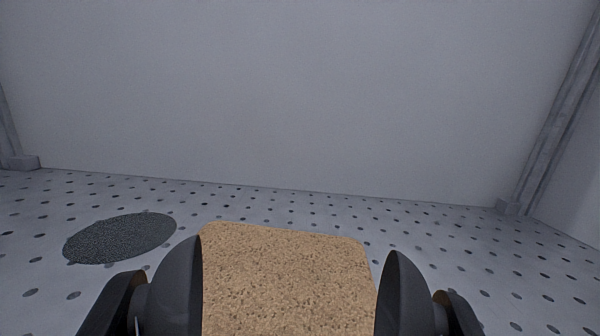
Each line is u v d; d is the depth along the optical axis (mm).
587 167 505
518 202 611
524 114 561
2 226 362
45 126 567
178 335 51
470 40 507
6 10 485
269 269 325
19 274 280
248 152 591
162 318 52
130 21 492
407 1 482
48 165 601
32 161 578
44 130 570
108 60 518
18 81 532
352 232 448
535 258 425
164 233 385
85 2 480
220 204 505
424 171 610
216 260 331
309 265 341
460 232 492
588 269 409
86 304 252
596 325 293
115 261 315
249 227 422
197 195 536
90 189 512
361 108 555
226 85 536
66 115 558
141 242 359
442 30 500
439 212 581
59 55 514
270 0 480
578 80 505
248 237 392
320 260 354
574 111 527
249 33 501
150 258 328
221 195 549
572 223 523
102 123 565
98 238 356
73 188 508
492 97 547
